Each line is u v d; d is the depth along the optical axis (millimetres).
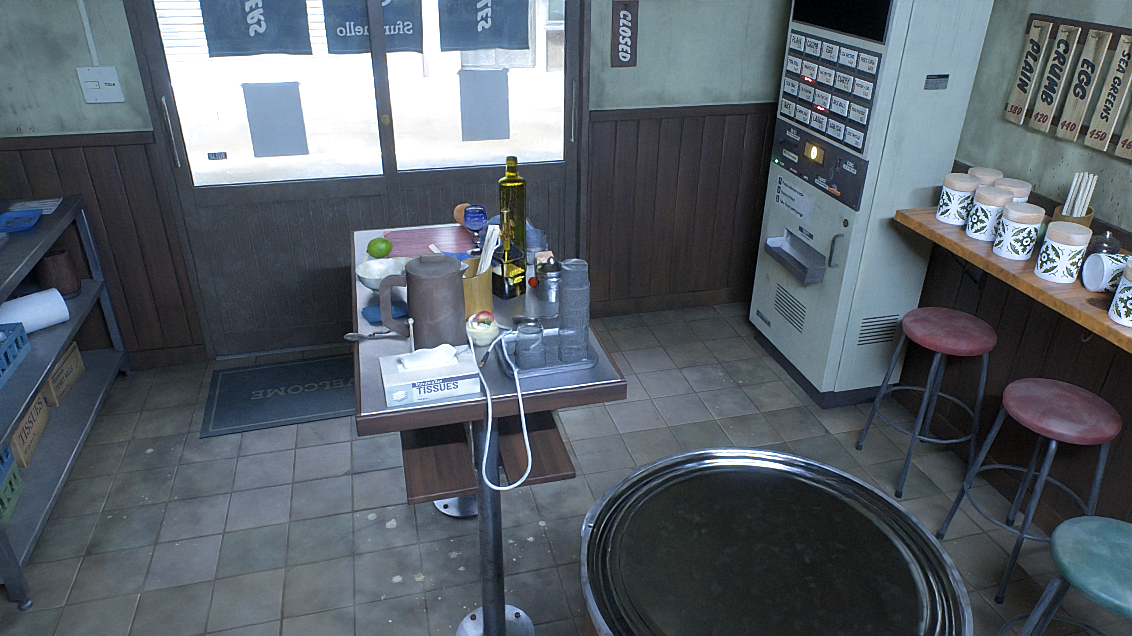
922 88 2565
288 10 3039
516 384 1557
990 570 2386
